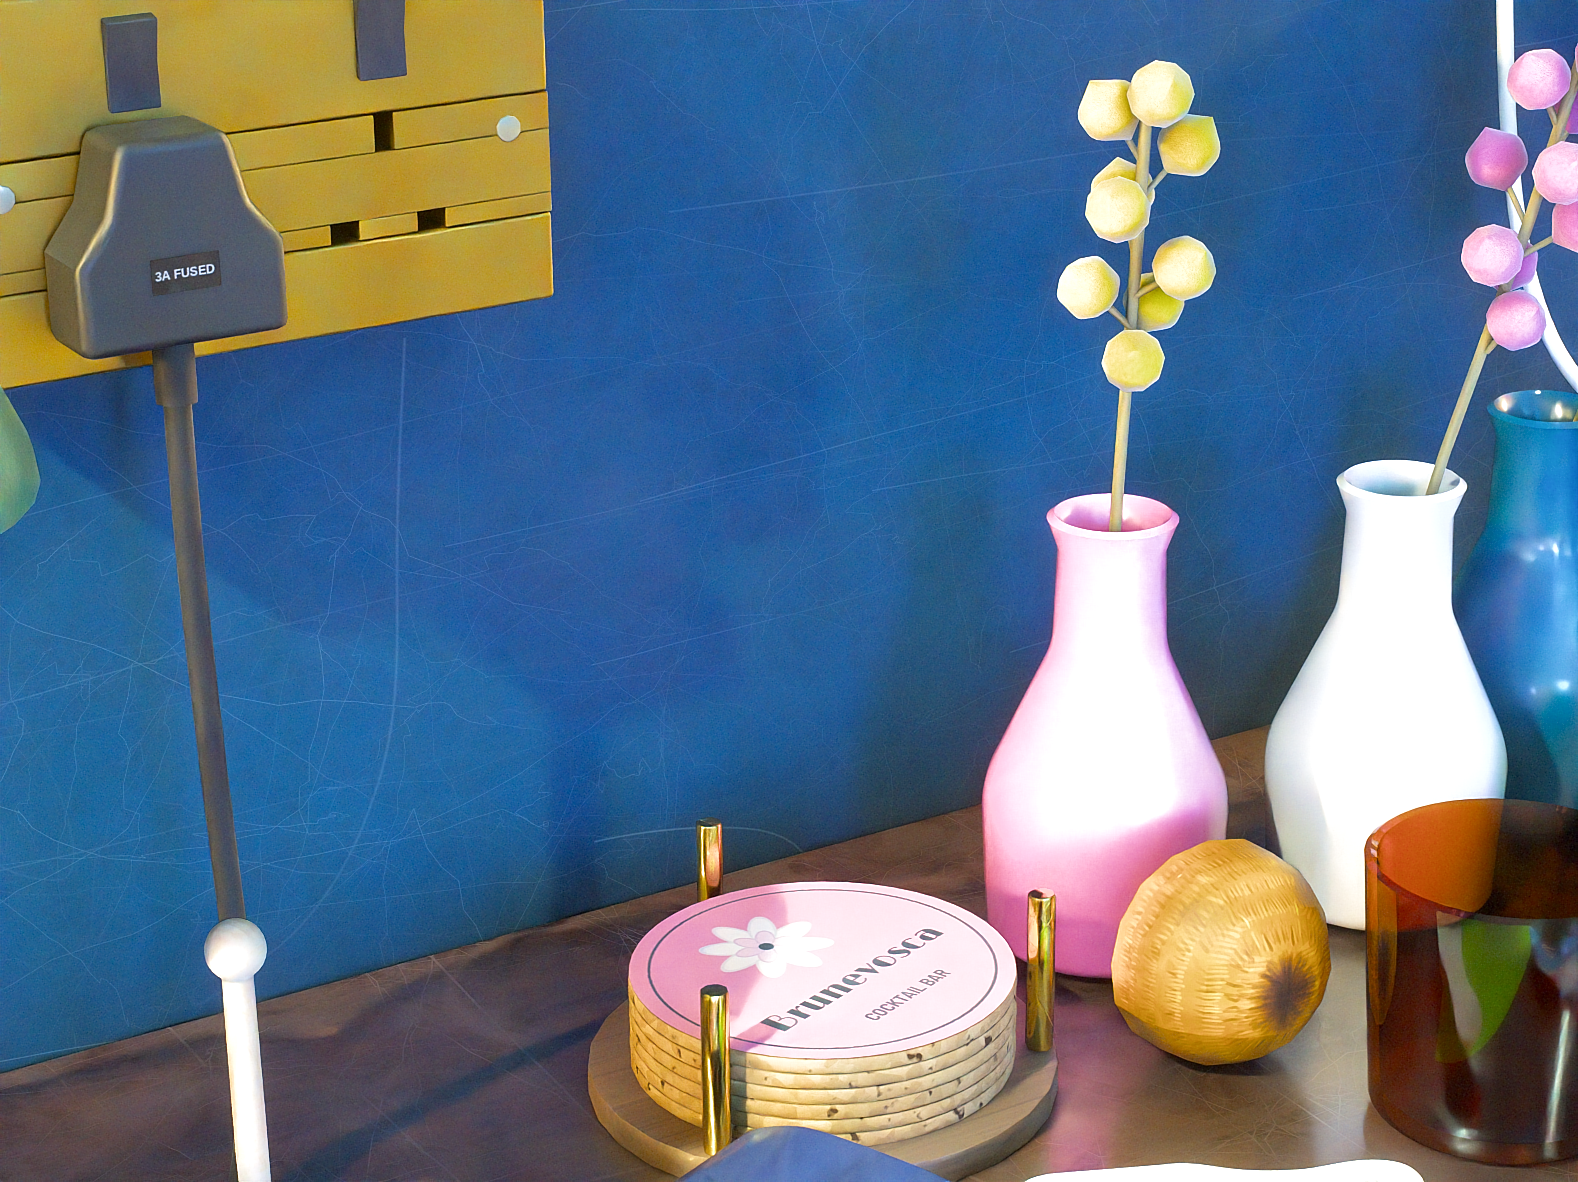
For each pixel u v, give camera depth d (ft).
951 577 3.123
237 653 2.741
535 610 2.885
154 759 2.729
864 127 2.920
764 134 2.867
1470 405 3.424
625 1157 2.588
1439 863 2.679
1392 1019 2.568
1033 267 3.066
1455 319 3.376
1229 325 3.215
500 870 2.946
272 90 2.457
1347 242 3.266
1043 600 3.192
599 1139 2.614
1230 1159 2.577
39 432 2.590
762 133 2.865
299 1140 2.617
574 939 2.943
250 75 2.444
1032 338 3.090
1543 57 2.607
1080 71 3.029
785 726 3.070
